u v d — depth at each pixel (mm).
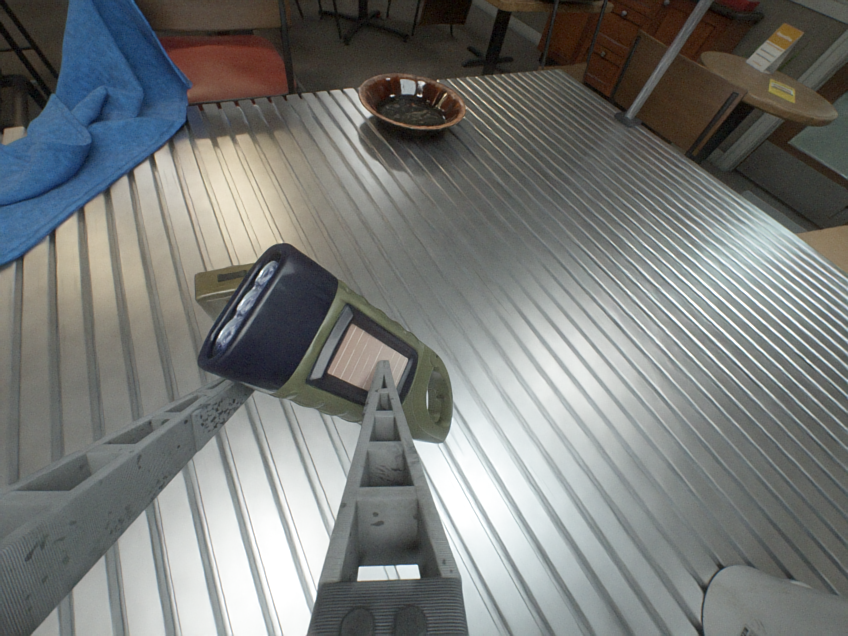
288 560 288
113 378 346
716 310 556
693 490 380
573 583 312
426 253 518
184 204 494
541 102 898
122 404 334
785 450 427
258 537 293
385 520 62
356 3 3106
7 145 483
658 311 530
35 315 368
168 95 648
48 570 54
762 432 442
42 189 449
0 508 57
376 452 76
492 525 329
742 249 667
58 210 447
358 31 2727
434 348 428
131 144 539
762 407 460
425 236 538
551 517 351
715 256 641
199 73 795
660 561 333
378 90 726
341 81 2198
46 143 443
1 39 1865
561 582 313
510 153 724
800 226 2107
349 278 482
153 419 88
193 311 404
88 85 550
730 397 463
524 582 307
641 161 804
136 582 264
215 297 296
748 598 297
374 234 528
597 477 370
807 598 272
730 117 1360
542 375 445
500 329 461
